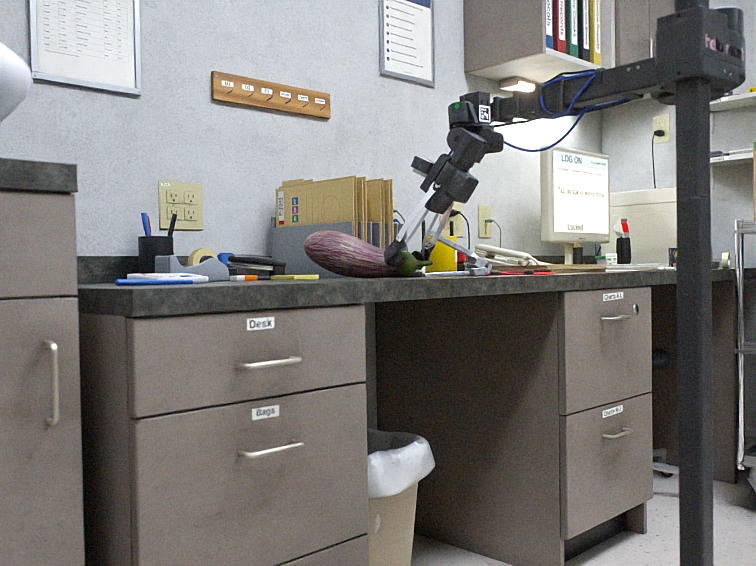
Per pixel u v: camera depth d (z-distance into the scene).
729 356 2.576
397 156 2.312
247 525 1.153
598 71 1.250
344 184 1.757
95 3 1.641
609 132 3.153
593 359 1.874
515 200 2.745
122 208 1.691
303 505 1.230
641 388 2.053
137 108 1.716
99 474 1.108
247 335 1.152
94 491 1.122
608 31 2.618
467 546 2.014
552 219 2.532
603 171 2.767
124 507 1.052
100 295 1.089
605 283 1.907
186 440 1.080
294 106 2.015
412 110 2.358
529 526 1.869
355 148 2.189
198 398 1.093
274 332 1.188
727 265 2.572
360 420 1.319
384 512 1.539
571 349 1.803
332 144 2.127
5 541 0.956
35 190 0.986
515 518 1.899
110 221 1.672
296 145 2.037
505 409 1.912
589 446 1.862
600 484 1.900
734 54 1.118
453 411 2.036
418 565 1.920
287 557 1.207
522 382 1.872
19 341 0.967
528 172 2.802
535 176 2.834
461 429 2.017
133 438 1.030
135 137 1.713
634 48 2.684
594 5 2.552
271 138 1.979
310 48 2.070
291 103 2.008
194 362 1.088
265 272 1.942
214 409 1.112
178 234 1.789
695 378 1.101
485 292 1.561
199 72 1.828
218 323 1.116
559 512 1.806
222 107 1.874
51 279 0.995
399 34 2.309
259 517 1.169
